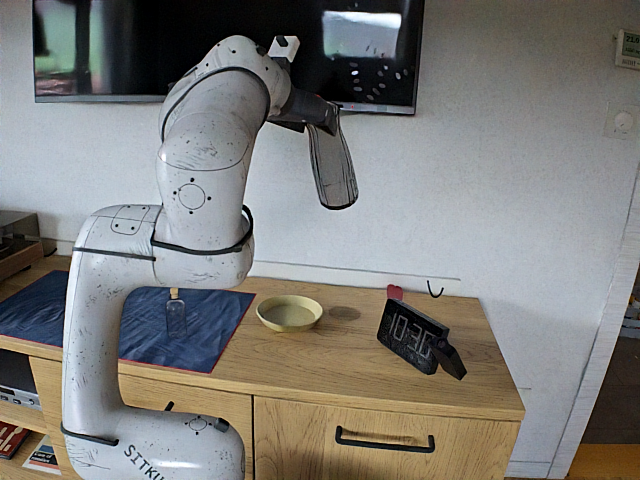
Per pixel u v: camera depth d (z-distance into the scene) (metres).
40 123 1.160
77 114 1.140
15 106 1.153
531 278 1.137
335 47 0.963
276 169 1.127
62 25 1.007
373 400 0.751
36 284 1.063
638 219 1.040
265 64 0.532
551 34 0.951
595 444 1.456
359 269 1.181
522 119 1.020
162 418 0.404
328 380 0.792
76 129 1.154
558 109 1.001
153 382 0.796
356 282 1.178
